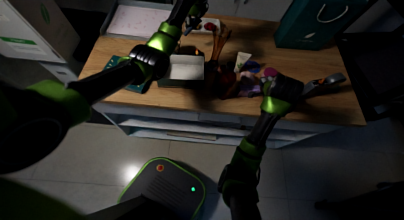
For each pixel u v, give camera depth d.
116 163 1.448
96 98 0.365
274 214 1.379
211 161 1.521
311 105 0.824
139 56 0.509
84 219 0.122
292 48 0.978
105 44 0.885
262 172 1.515
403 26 1.411
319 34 0.884
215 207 1.366
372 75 1.225
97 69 0.814
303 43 0.943
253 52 0.944
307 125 0.887
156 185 1.171
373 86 1.181
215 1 1.714
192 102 0.778
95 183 1.370
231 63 0.621
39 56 0.801
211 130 1.229
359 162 1.628
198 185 1.193
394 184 1.401
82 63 1.862
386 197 1.323
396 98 1.077
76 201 1.307
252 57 0.927
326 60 0.964
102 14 2.214
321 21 0.807
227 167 0.550
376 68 1.259
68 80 1.067
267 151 1.602
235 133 1.234
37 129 0.241
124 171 1.426
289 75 0.894
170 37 0.547
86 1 2.304
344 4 0.739
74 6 2.242
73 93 0.308
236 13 1.819
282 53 0.960
